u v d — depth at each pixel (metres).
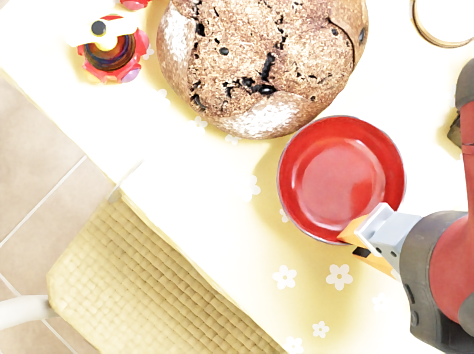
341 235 0.814
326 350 0.866
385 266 0.762
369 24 0.905
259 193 0.886
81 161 1.655
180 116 0.897
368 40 0.903
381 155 0.856
